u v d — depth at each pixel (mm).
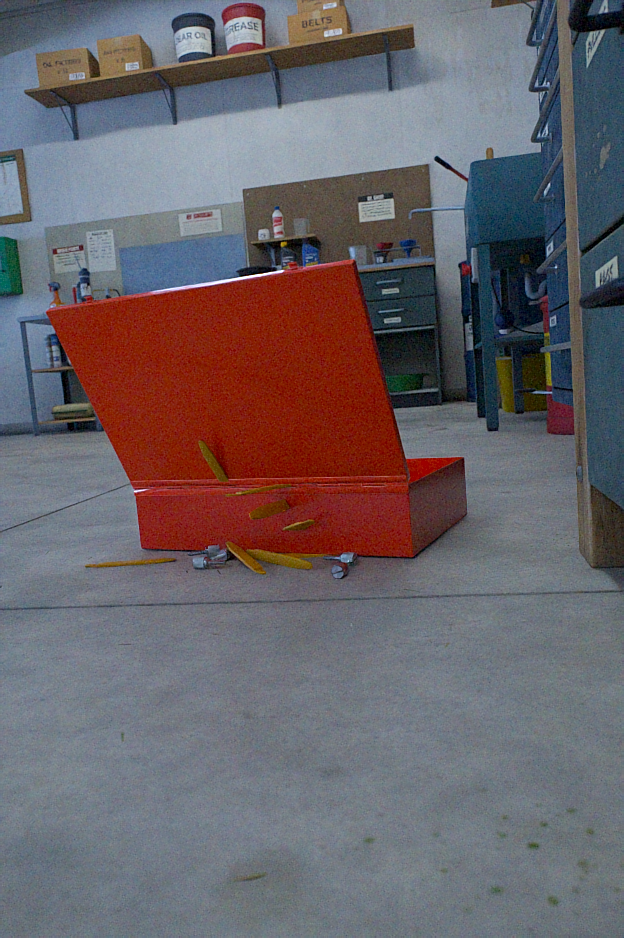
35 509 1598
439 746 449
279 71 5035
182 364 901
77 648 682
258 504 985
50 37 5278
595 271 680
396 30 4569
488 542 955
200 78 5029
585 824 363
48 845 383
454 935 299
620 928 295
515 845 351
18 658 669
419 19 4838
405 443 2367
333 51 4788
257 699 539
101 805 416
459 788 403
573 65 721
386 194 5000
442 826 371
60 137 5362
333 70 4973
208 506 1021
